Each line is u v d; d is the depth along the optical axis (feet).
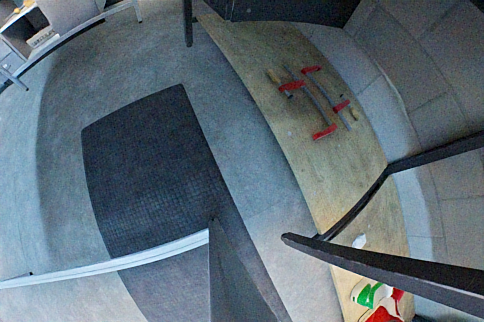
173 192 1.983
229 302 0.237
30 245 1.296
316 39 2.148
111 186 1.905
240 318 0.183
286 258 1.838
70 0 1.805
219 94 2.477
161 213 1.887
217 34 1.961
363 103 1.879
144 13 3.255
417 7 0.503
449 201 0.711
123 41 2.806
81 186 1.849
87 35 2.937
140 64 2.581
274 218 2.005
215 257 0.528
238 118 2.379
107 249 1.630
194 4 3.478
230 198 2.033
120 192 1.899
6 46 1.350
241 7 0.960
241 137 2.296
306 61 1.969
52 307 0.993
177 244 1.199
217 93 2.480
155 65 2.586
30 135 1.925
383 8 0.843
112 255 1.606
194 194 2.001
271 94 1.692
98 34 2.931
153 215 1.868
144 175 2.006
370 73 1.533
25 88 2.136
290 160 1.499
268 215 2.012
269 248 1.876
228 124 2.337
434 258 0.796
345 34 1.581
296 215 2.034
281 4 0.994
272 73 1.676
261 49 1.928
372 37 1.214
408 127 1.224
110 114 2.222
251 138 2.305
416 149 1.163
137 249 1.696
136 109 2.273
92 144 2.042
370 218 1.363
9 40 1.359
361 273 0.587
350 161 1.555
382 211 1.398
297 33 2.222
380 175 1.623
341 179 1.478
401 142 1.390
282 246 1.892
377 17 0.984
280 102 1.672
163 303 1.471
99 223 1.720
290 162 1.511
